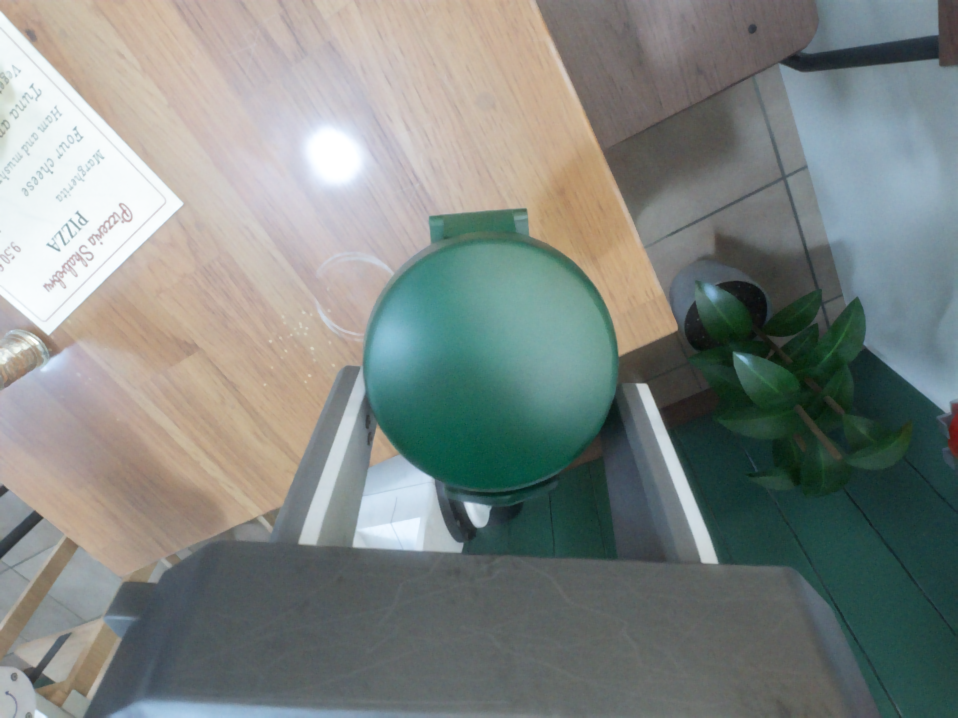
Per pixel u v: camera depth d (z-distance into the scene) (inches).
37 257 18.20
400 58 15.07
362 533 25.47
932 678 27.22
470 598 2.97
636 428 4.92
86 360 20.24
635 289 18.26
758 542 38.47
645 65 25.06
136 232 17.69
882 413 41.60
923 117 27.62
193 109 15.84
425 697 2.58
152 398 21.02
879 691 27.98
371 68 15.21
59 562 50.11
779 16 23.91
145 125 16.09
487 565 3.13
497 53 14.95
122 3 14.53
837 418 31.61
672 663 2.79
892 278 38.85
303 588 2.93
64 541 51.23
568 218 17.15
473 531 29.31
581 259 17.80
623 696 2.65
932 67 25.32
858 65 21.99
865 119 32.81
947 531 32.42
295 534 3.67
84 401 21.19
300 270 18.25
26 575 72.23
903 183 32.10
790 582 3.20
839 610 32.34
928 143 28.21
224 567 2.98
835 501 37.86
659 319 18.78
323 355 19.85
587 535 47.31
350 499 4.69
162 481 23.16
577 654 2.79
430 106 15.66
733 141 43.10
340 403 4.86
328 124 15.97
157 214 17.37
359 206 17.14
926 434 38.26
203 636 2.70
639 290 18.28
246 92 15.58
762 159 43.70
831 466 29.62
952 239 30.02
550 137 15.99
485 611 2.92
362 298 18.70
